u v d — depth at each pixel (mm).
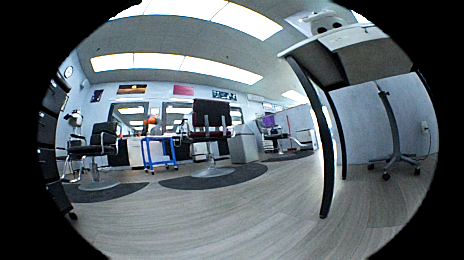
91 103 1299
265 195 571
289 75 3039
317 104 278
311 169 922
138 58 1297
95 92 1313
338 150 855
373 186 284
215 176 1147
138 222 246
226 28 1076
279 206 420
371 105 539
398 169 250
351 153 749
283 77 3186
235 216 380
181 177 1150
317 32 313
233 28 1090
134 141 1812
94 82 1174
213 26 978
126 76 1725
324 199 260
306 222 254
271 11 542
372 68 173
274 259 106
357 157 698
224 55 1983
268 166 1393
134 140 1815
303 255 95
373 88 466
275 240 195
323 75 428
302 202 409
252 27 1065
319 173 760
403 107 257
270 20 816
